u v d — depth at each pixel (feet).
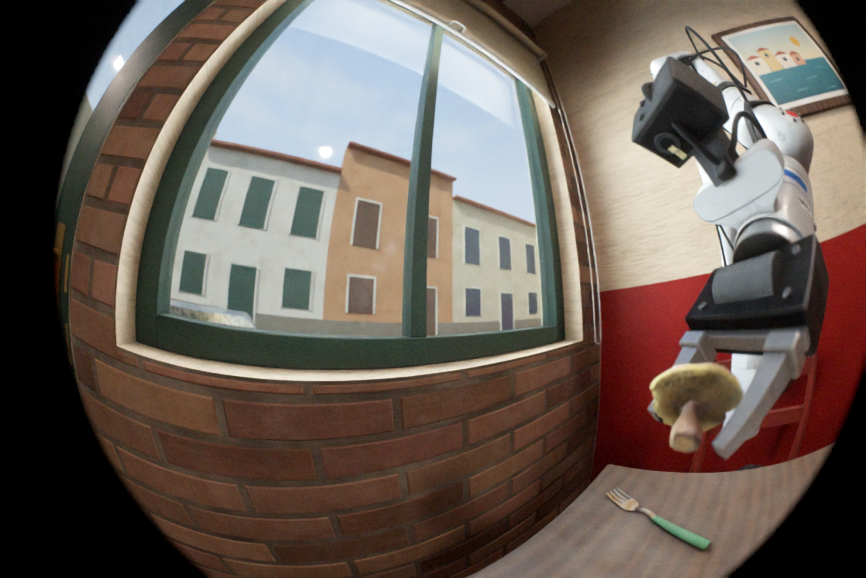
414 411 1.067
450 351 1.503
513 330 1.969
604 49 2.689
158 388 0.331
